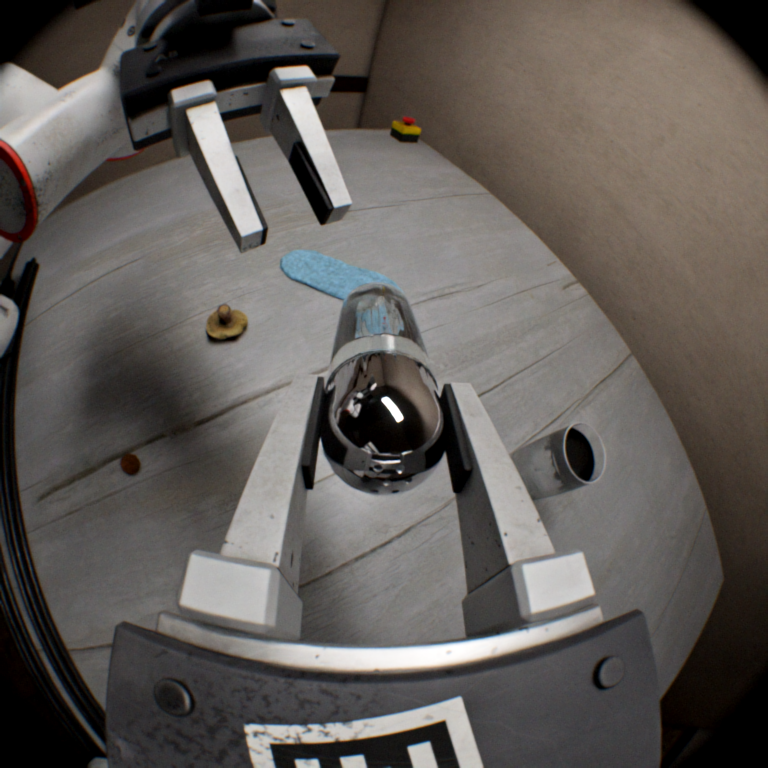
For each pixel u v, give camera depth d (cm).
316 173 8.8
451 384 9.4
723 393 44.0
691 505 41.3
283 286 44.2
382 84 101.5
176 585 24.1
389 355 8.9
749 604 26.0
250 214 7.9
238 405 35.0
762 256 24.8
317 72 8.8
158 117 6.6
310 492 32.3
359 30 78.4
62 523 22.1
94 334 34.1
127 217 46.1
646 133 37.3
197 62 5.8
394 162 71.0
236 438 33.2
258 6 5.7
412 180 67.3
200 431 32.5
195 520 28.0
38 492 22.2
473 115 77.2
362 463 7.2
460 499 7.7
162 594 23.0
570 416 44.0
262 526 5.0
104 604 19.7
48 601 15.9
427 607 28.5
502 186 84.1
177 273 41.8
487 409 41.4
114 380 32.3
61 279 36.6
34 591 14.8
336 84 102.8
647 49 20.2
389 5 66.0
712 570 34.4
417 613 28.0
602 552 34.4
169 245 44.2
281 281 44.6
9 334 25.3
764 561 26.1
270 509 5.3
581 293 60.7
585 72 39.2
